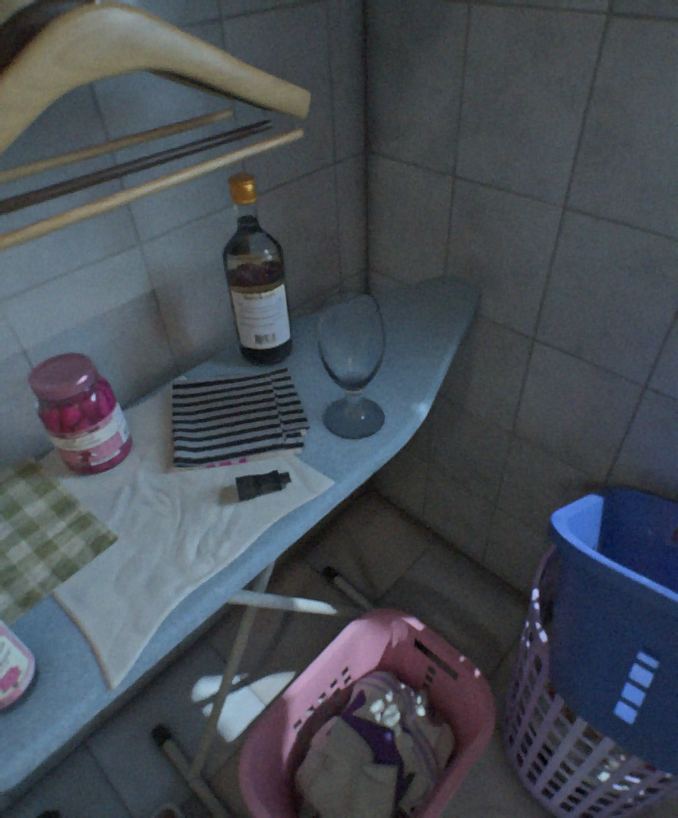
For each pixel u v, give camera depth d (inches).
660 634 24.57
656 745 25.55
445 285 39.47
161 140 30.49
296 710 43.43
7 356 29.54
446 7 32.81
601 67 28.94
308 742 46.32
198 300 37.12
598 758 33.43
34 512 25.81
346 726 42.88
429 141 38.22
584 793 45.11
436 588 58.84
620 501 38.10
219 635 55.83
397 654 49.06
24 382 30.84
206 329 38.72
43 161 22.47
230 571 23.36
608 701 26.67
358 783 39.91
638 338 35.11
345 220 44.25
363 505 67.02
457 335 35.20
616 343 36.32
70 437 25.45
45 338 30.62
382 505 66.94
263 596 36.14
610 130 30.16
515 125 33.57
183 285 35.72
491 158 35.72
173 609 22.19
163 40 18.44
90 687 20.09
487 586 58.84
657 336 34.20
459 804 45.00
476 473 53.16
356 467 27.35
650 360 35.31
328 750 41.01
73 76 16.89
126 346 34.60
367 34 37.29
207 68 20.01
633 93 28.55
